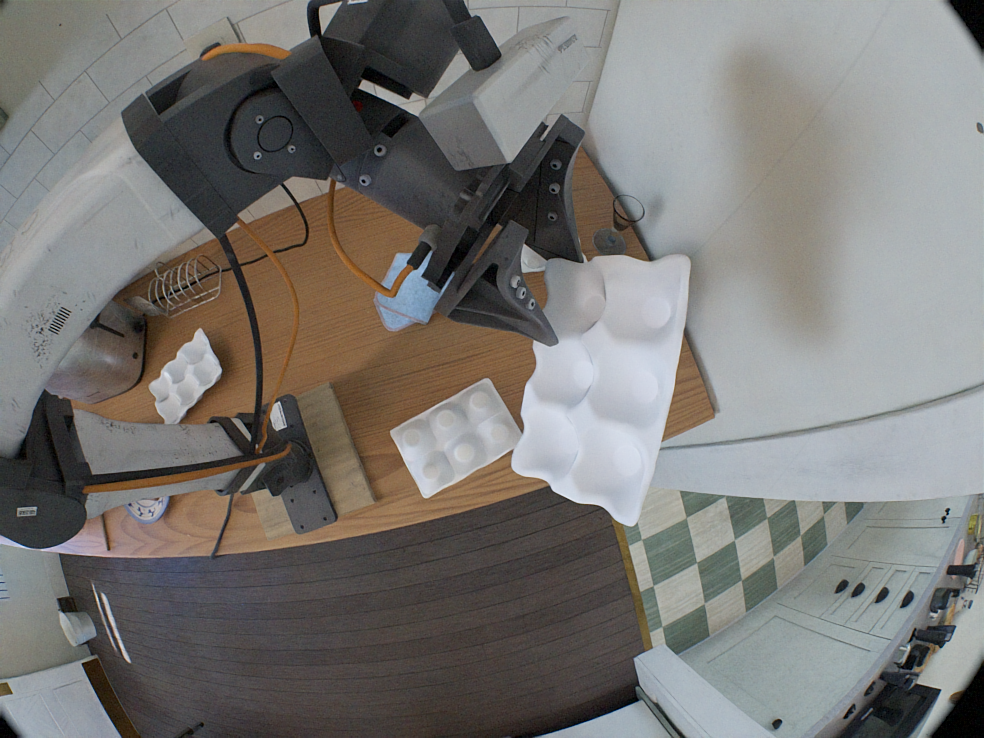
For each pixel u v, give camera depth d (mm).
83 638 798
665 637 1101
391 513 456
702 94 317
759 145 275
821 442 278
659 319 213
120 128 73
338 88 103
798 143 222
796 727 310
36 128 155
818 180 218
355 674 1076
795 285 297
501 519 1282
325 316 538
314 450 464
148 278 575
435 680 1078
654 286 208
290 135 113
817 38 127
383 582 1209
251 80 85
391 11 110
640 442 189
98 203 71
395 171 162
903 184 121
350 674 1075
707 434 541
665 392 185
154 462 186
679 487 635
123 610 1045
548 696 1044
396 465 475
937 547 402
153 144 72
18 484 62
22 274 54
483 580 1213
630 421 203
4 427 59
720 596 1137
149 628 1038
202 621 1098
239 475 278
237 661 1049
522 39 99
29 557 779
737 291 399
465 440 458
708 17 232
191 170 92
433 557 1241
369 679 1071
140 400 499
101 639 932
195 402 472
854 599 629
